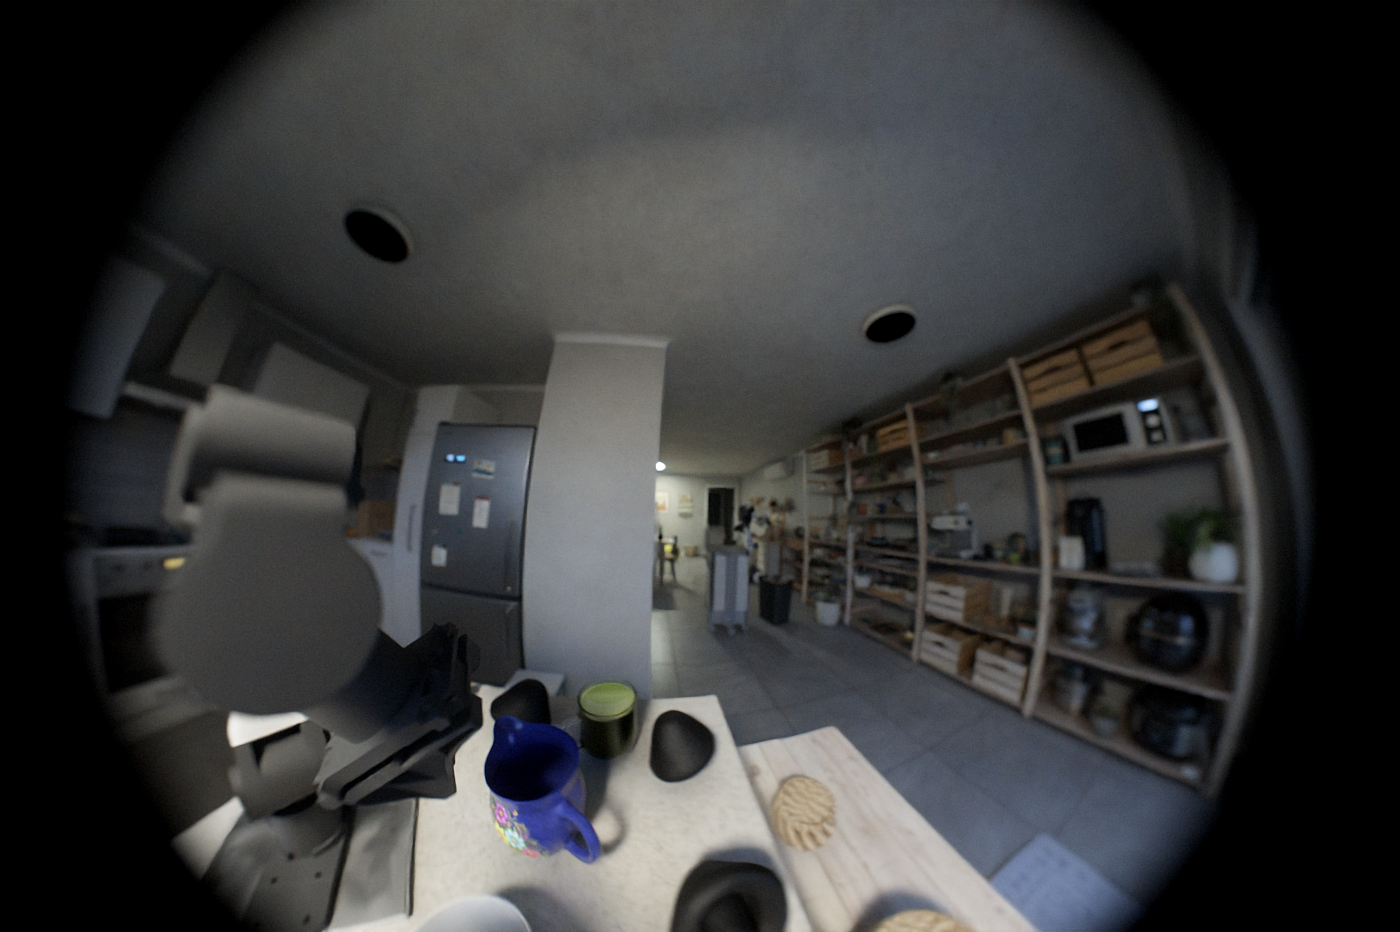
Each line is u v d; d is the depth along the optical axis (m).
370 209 0.429
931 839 0.139
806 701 1.255
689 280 1.086
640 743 0.293
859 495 2.914
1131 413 0.421
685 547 6.656
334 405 1.076
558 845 0.116
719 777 0.237
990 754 0.550
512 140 0.421
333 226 0.427
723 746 0.292
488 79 0.239
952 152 0.338
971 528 1.356
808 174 0.553
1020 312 0.790
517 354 1.657
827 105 0.339
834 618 2.289
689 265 0.997
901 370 1.612
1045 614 0.721
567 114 0.384
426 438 1.422
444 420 1.461
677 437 3.815
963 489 1.631
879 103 0.294
